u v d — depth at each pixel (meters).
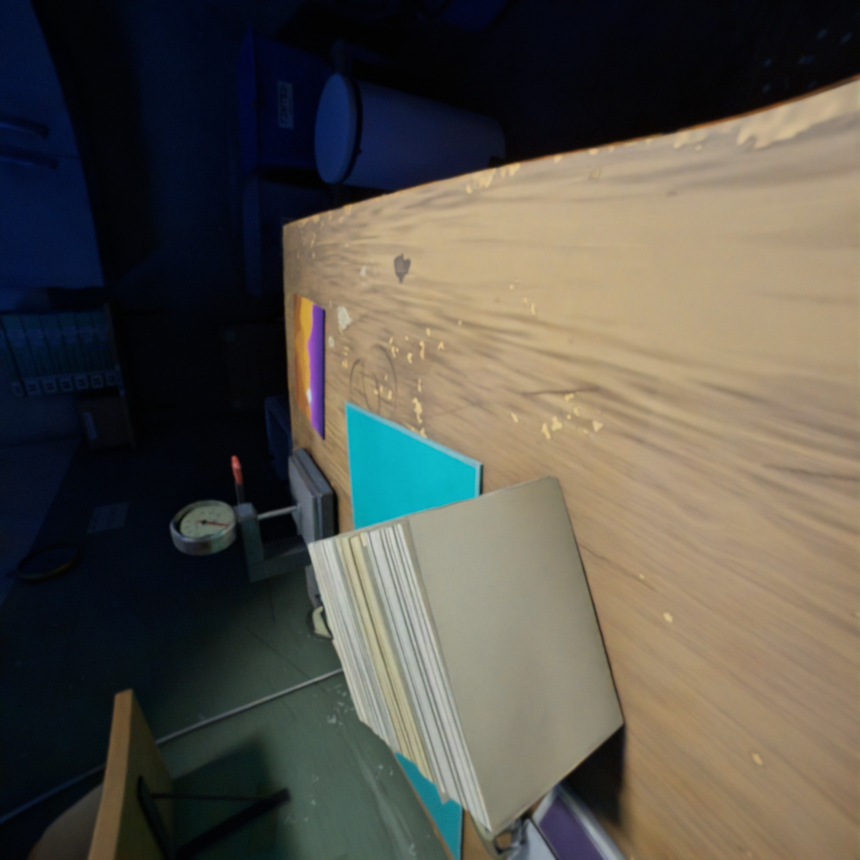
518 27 1.186
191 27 1.412
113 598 0.864
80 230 1.234
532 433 0.240
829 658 0.127
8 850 0.485
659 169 0.150
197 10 1.405
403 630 0.194
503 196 0.225
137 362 1.725
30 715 0.618
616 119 0.989
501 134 1.305
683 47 0.831
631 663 0.200
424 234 0.298
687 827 0.182
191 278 1.729
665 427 0.169
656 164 0.150
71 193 1.190
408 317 0.338
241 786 0.550
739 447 0.144
